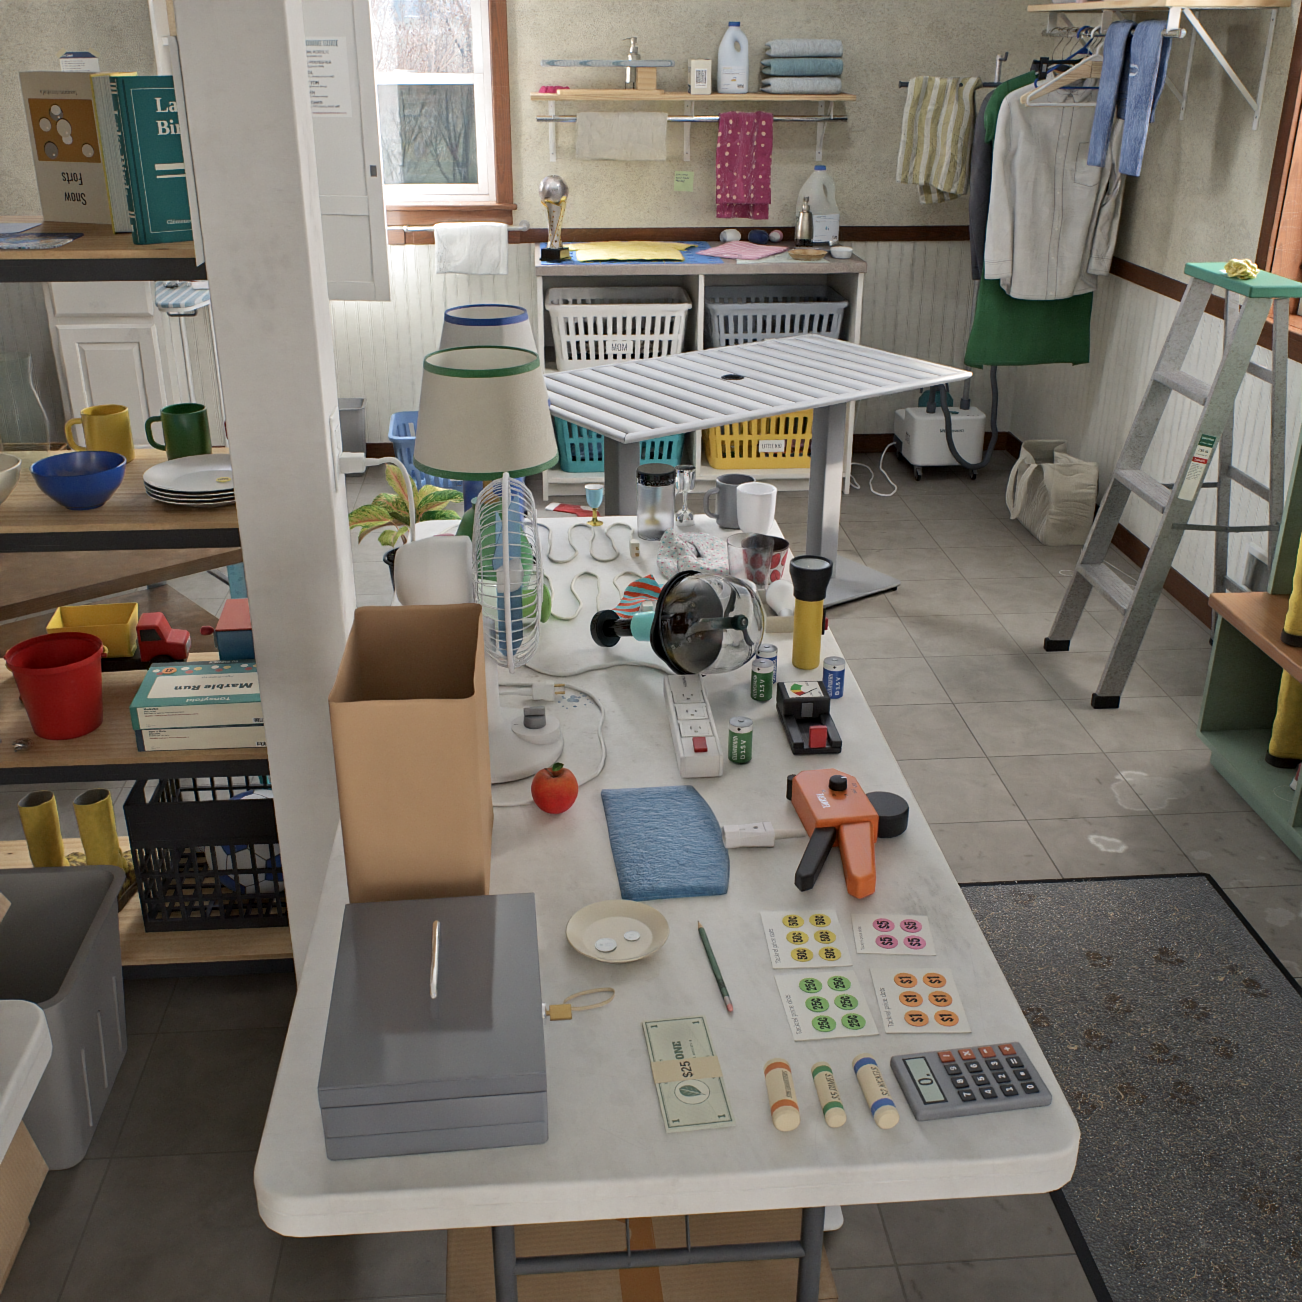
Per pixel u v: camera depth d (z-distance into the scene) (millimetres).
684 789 1824
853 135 5423
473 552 1761
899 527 5062
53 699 2365
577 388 3897
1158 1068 2404
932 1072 1314
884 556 4780
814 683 2027
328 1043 1242
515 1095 1218
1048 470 4796
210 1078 2382
